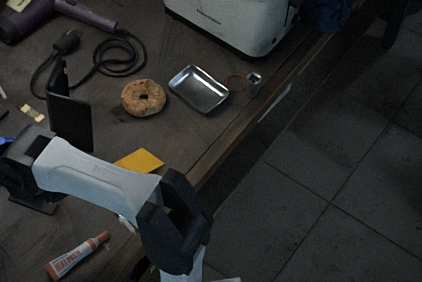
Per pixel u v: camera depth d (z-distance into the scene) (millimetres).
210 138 1717
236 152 2550
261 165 2745
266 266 2549
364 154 2802
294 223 2637
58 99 1561
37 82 1760
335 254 2589
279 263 2558
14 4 1777
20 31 1787
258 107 1770
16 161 1209
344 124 2863
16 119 1705
